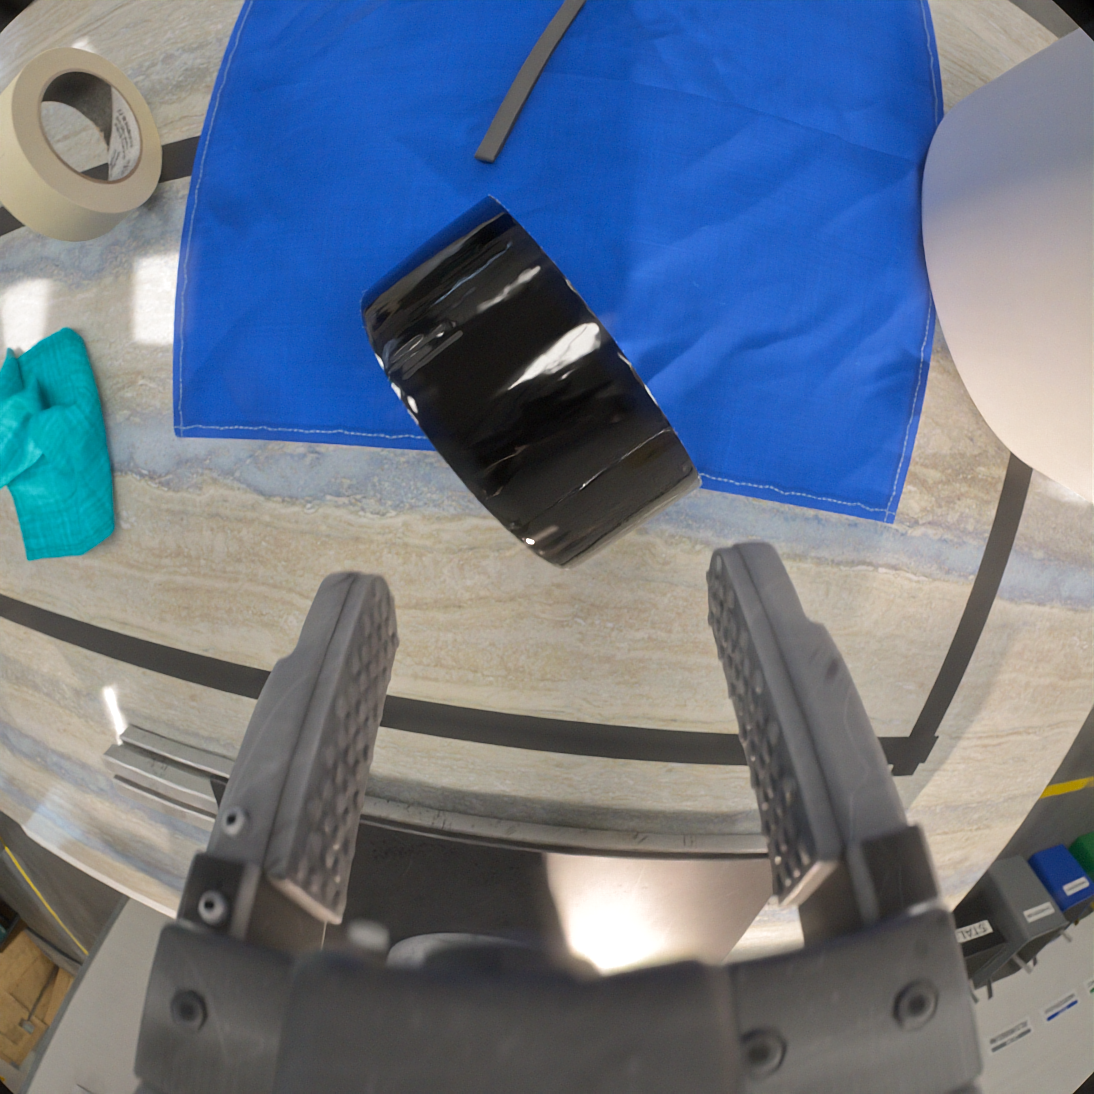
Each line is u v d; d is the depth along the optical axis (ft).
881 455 0.778
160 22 0.496
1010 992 3.764
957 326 0.608
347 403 0.792
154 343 0.759
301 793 0.201
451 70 0.593
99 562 0.920
